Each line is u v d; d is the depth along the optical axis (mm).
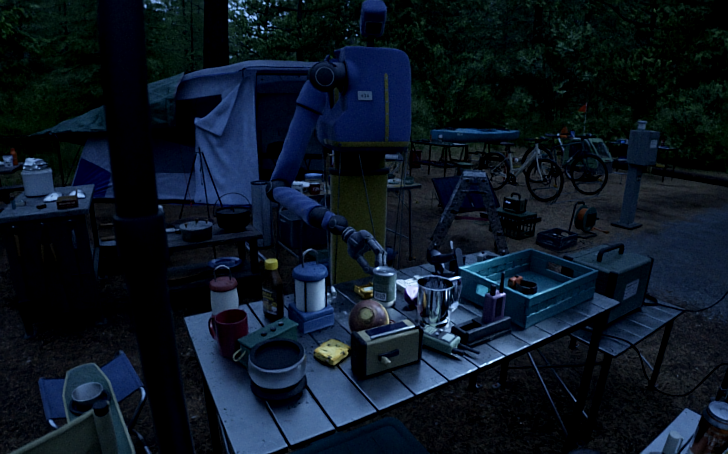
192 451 380
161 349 336
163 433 356
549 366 1776
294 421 818
